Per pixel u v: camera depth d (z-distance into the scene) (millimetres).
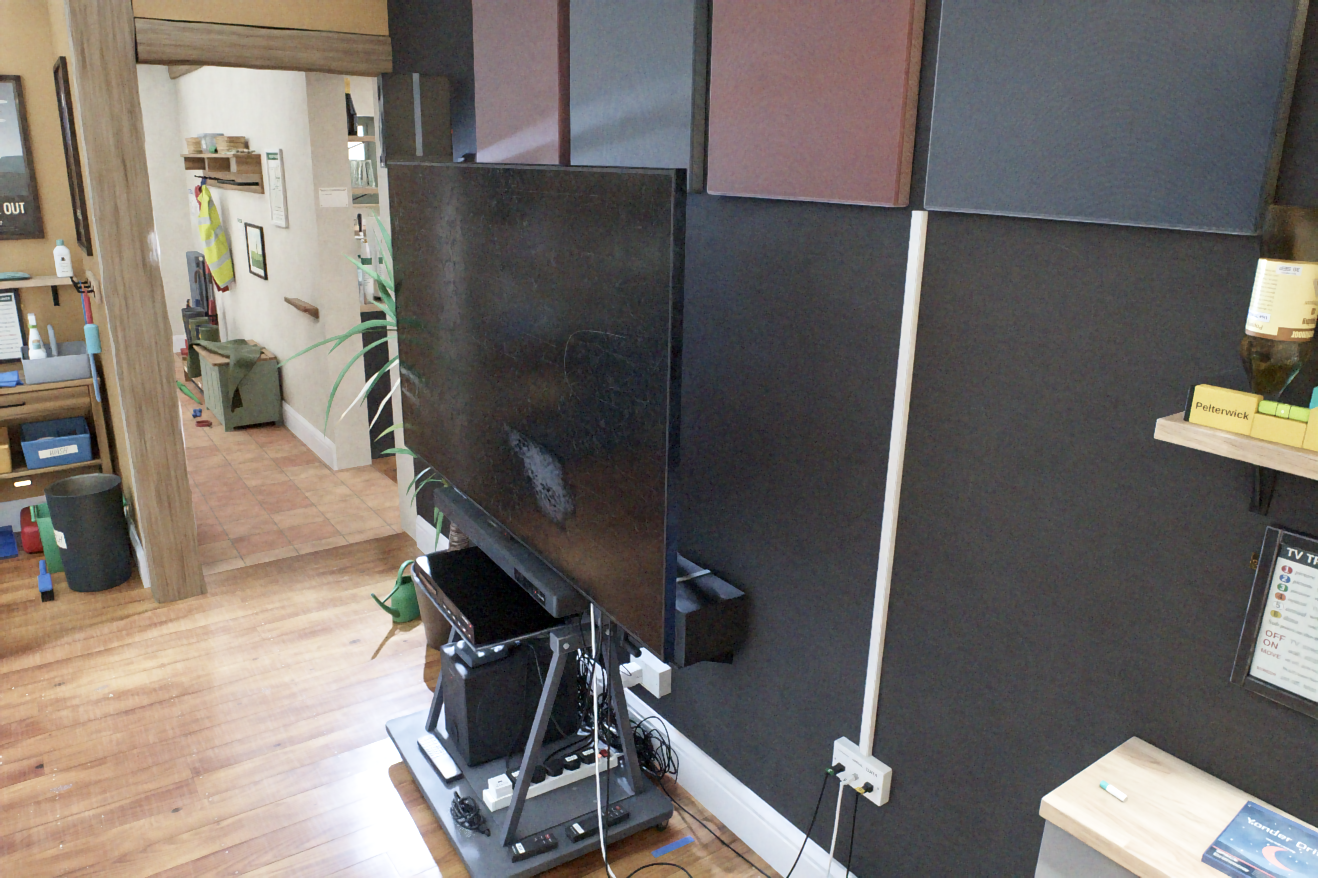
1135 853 1216
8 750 2691
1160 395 1361
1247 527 1286
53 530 3806
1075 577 1525
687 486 2409
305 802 2525
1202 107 1207
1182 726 1409
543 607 2213
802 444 2024
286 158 5108
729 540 2297
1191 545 1357
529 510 2152
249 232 6109
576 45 2432
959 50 1497
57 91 3731
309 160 4746
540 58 2594
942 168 1563
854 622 1978
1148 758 1417
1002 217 1531
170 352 3418
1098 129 1330
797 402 2016
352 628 3476
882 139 1658
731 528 2283
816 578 2055
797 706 2181
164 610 3569
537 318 1961
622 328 1660
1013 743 1681
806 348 1966
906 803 1933
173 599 3646
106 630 3404
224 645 3328
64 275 4048
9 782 2551
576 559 1971
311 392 5435
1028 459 1565
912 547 1810
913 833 1929
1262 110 1148
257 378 5910
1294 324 1104
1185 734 1407
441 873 2286
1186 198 1244
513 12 2679
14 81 3835
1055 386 1501
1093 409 1453
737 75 1943
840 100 1723
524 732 2580
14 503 4239
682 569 2362
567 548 2002
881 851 2019
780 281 1999
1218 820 1277
